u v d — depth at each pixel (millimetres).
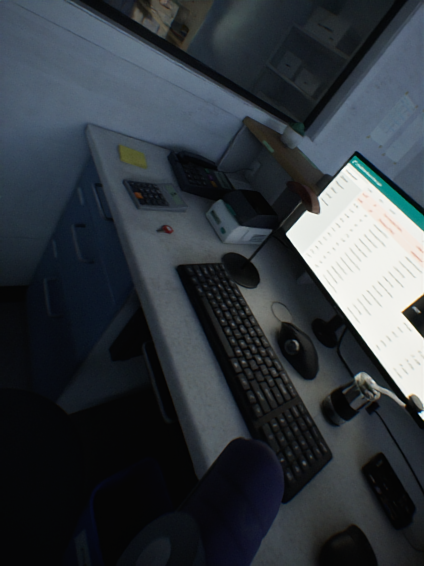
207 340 587
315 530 447
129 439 1176
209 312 616
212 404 497
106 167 812
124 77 910
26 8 698
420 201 2186
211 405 495
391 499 536
